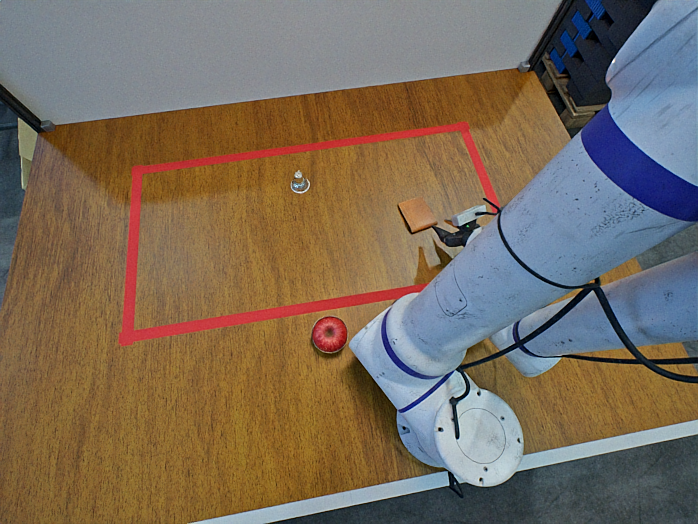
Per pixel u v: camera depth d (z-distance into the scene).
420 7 1.021
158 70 1.064
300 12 0.976
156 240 1.017
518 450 0.560
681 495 1.462
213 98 1.192
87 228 1.031
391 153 1.141
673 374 0.337
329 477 0.788
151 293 0.954
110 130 1.175
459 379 0.619
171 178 1.101
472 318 0.421
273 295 0.953
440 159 1.132
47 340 0.905
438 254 1.002
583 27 1.987
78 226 1.034
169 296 0.951
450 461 0.553
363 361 0.673
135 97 1.137
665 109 0.213
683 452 1.523
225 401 0.849
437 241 1.018
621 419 0.836
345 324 0.923
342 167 1.119
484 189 1.088
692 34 0.188
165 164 1.121
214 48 1.030
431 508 1.442
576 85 2.092
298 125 1.186
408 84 1.262
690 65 0.196
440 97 1.237
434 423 0.582
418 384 0.603
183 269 0.982
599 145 0.253
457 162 1.128
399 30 1.077
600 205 0.260
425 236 1.024
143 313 0.933
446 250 1.007
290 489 0.779
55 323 0.922
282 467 0.796
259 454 0.806
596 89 1.993
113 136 1.165
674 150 0.215
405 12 1.027
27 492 0.776
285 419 0.834
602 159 0.251
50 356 0.889
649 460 1.511
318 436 0.820
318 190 1.085
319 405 0.846
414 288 0.962
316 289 0.960
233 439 0.817
